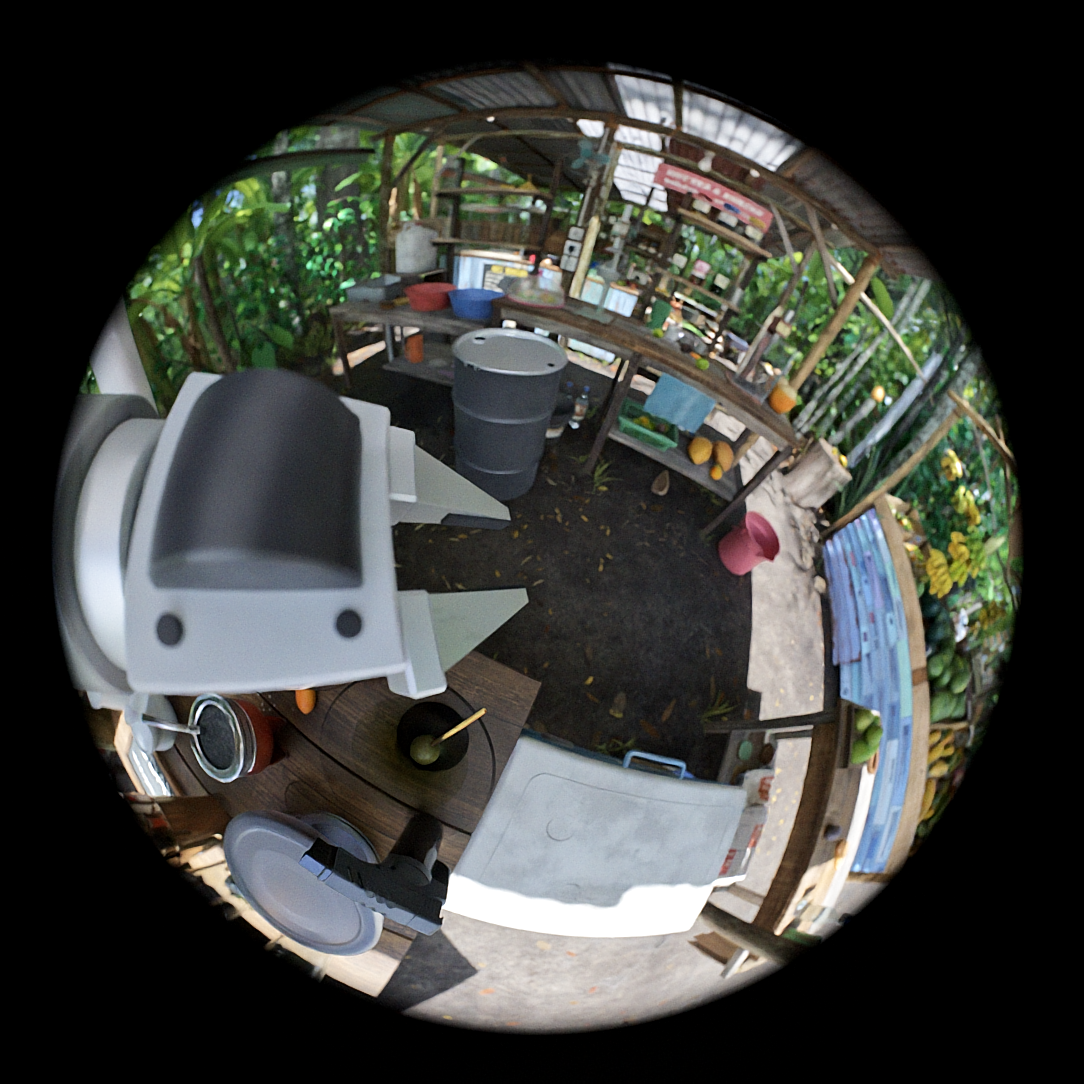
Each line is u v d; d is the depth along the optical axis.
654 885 0.281
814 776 0.442
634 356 1.073
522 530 1.459
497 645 1.160
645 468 1.898
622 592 1.389
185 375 1.233
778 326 0.765
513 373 0.894
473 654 0.295
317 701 0.229
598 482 1.720
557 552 1.433
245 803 0.131
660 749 1.028
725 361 4.397
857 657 1.195
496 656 1.136
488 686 0.281
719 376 1.099
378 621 0.053
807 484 2.120
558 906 0.253
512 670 0.294
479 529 1.417
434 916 0.072
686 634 1.333
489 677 0.286
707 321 2.057
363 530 0.057
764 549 1.512
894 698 0.741
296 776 0.178
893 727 0.642
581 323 1.031
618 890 0.277
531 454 1.328
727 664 1.282
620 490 1.735
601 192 0.759
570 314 1.085
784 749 1.049
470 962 0.335
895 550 1.142
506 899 0.254
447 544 1.344
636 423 1.411
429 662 0.075
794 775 0.958
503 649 1.156
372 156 1.400
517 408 1.040
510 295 1.076
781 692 1.234
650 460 1.955
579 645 1.221
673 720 1.103
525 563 1.372
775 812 0.839
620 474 1.810
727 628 1.392
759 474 1.222
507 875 0.284
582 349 2.636
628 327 1.157
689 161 0.670
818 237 0.431
